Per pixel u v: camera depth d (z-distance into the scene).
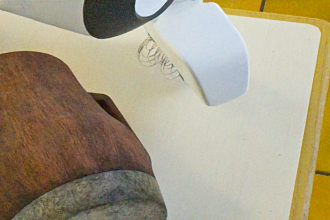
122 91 0.740
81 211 0.516
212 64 0.606
